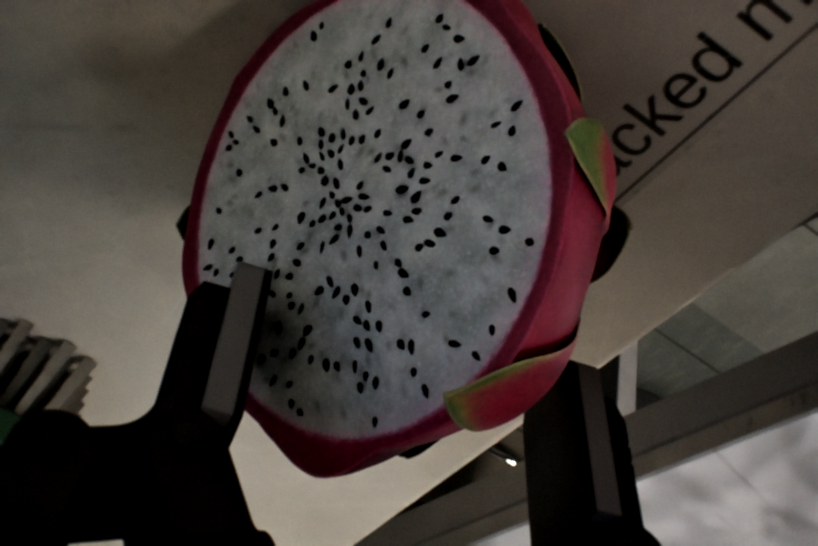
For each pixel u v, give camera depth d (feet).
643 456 1.504
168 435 0.461
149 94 0.750
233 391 0.499
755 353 5.075
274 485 1.074
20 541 0.398
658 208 0.720
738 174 0.686
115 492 0.448
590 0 0.623
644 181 0.705
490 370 0.502
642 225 0.733
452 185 0.537
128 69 0.739
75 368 1.008
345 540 1.118
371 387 0.548
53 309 0.951
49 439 0.431
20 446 0.429
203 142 0.771
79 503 0.444
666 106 0.661
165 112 0.759
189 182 0.802
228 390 0.498
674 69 0.642
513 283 0.503
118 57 0.733
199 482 0.449
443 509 1.843
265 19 0.685
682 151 0.682
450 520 1.800
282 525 1.126
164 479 0.444
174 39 0.712
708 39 0.623
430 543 1.790
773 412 1.359
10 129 0.806
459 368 0.515
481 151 0.529
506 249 0.508
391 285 0.551
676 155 0.685
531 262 0.499
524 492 1.685
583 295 0.542
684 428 1.484
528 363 0.491
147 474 0.454
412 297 0.541
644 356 5.260
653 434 1.529
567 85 0.519
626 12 0.623
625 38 0.635
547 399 0.633
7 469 0.419
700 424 1.463
